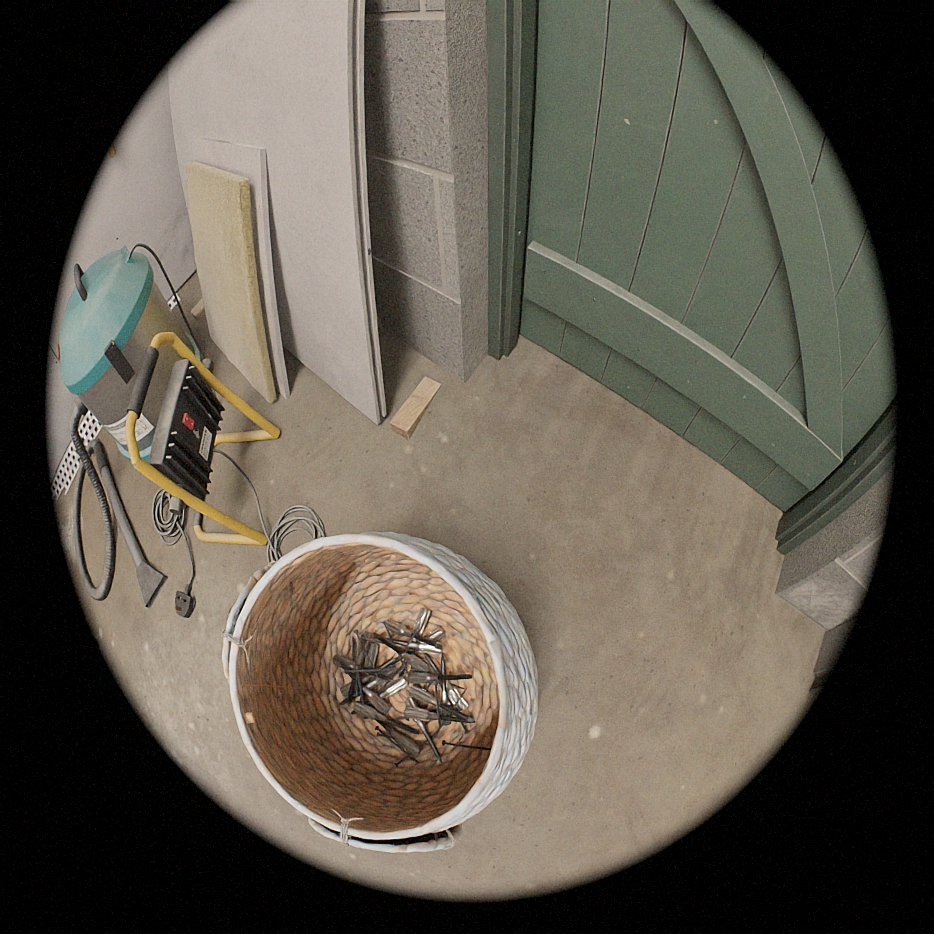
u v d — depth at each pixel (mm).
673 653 629
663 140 466
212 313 902
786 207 376
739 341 599
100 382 568
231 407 916
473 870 438
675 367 704
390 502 799
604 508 779
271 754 329
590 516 773
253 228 654
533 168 647
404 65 440
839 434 493
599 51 426
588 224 658
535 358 954
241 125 572
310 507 794
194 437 625
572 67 470
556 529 764
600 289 709
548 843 464
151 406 715
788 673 554
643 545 738
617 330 746
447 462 837
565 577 719
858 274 342
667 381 739
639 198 560
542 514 779
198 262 836
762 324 537
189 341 879
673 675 608
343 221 557
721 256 523
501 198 631
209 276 810
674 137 452
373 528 774
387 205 672
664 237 575
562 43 448
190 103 639
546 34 450
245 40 433
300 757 433
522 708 369
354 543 406
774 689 545
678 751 529
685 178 484
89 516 752
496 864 445
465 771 511
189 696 574
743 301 541
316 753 478
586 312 769
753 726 516
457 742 568
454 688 608
